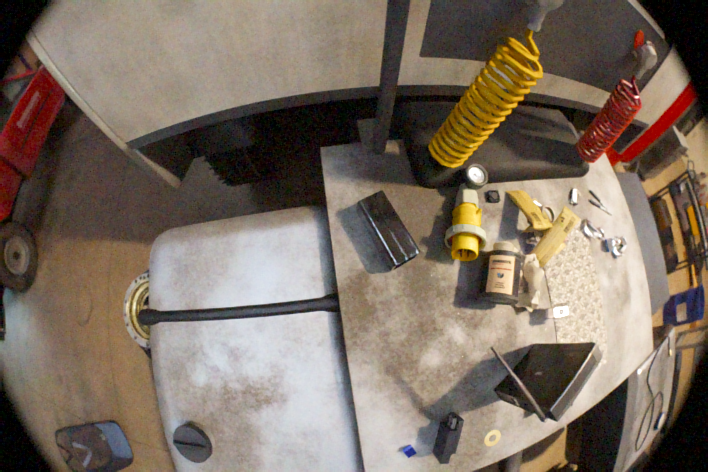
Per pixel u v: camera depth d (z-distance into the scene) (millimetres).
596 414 552
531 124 647
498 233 592
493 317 530
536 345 486
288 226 648
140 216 1713
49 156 2075
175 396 506
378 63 521
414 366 504
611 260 559
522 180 635
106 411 1201
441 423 451
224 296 591
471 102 405
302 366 543
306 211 672
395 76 425
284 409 510
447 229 545
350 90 593
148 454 1127
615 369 451
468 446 436
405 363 506
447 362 504
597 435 501
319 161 1818
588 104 618
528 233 591
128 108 463
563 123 659
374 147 643
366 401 482
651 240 717
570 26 258
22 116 1101
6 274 1017
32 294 1459
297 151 1849
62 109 2433
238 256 622
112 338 1407
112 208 1746
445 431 418
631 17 156
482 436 441
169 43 357
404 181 636
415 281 560
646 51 189
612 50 267
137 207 1739
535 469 1072
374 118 725
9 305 1367
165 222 1692
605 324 498
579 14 224
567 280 546
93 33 241
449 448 391
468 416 461
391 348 517
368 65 524
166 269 611
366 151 664
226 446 471
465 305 541
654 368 473
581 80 381
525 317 526
